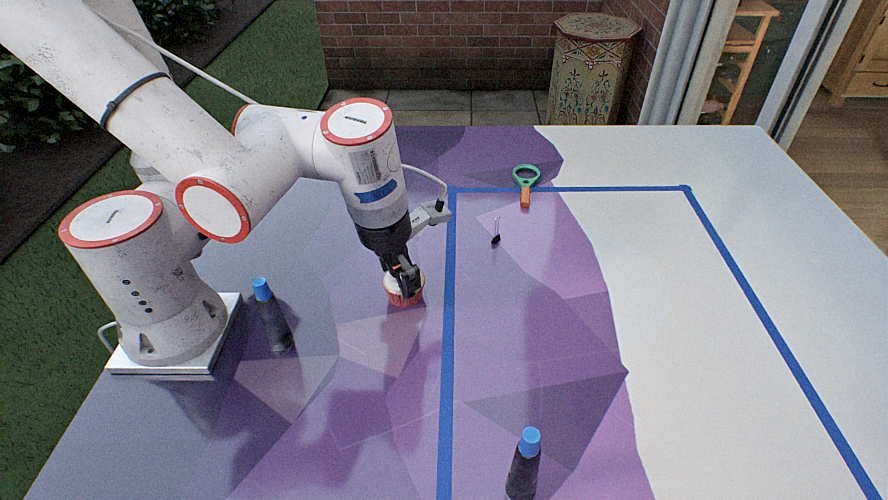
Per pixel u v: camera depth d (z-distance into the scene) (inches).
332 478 23.34
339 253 35.38
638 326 30.18
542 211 38.99
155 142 17.93
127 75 17.33
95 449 24.43
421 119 127.95
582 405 26.16
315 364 28.22
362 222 24.18
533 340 29.43
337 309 31.36
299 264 34.53
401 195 23.81
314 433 25.05
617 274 33.61
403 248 26.46
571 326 30.22
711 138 47.68
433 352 28.81
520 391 26.83
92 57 16.83
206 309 28.55
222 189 18.08
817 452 24.12
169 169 18.50
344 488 22.99
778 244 35.86
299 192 41.15
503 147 46.54
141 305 25.00
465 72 138.65
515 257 34.96
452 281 33.18
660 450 24.27
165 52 23.04
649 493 22.73
